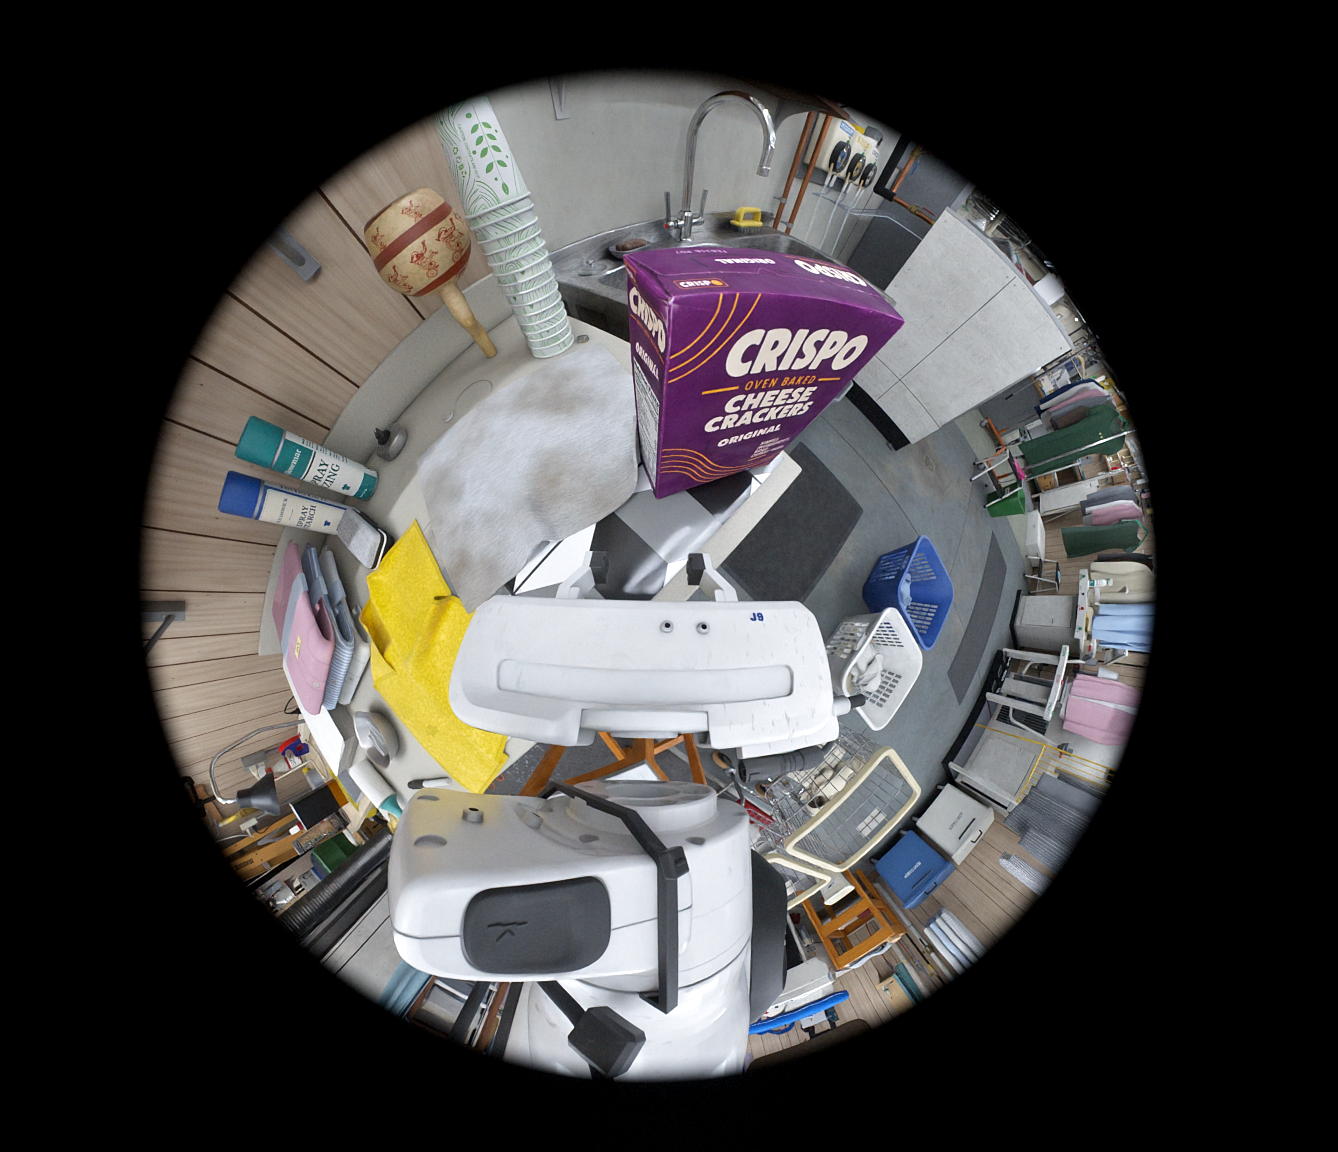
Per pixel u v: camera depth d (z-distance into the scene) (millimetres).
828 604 1117
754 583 1126
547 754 589
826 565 1127
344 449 229
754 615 116
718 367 90
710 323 65
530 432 273
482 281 204
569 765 1080
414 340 208
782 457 266
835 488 1154
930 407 749
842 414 1196
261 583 161
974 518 1130
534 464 267
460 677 84
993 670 974
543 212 148
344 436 215
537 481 264
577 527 260
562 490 262
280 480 145
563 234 207
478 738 239
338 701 225
